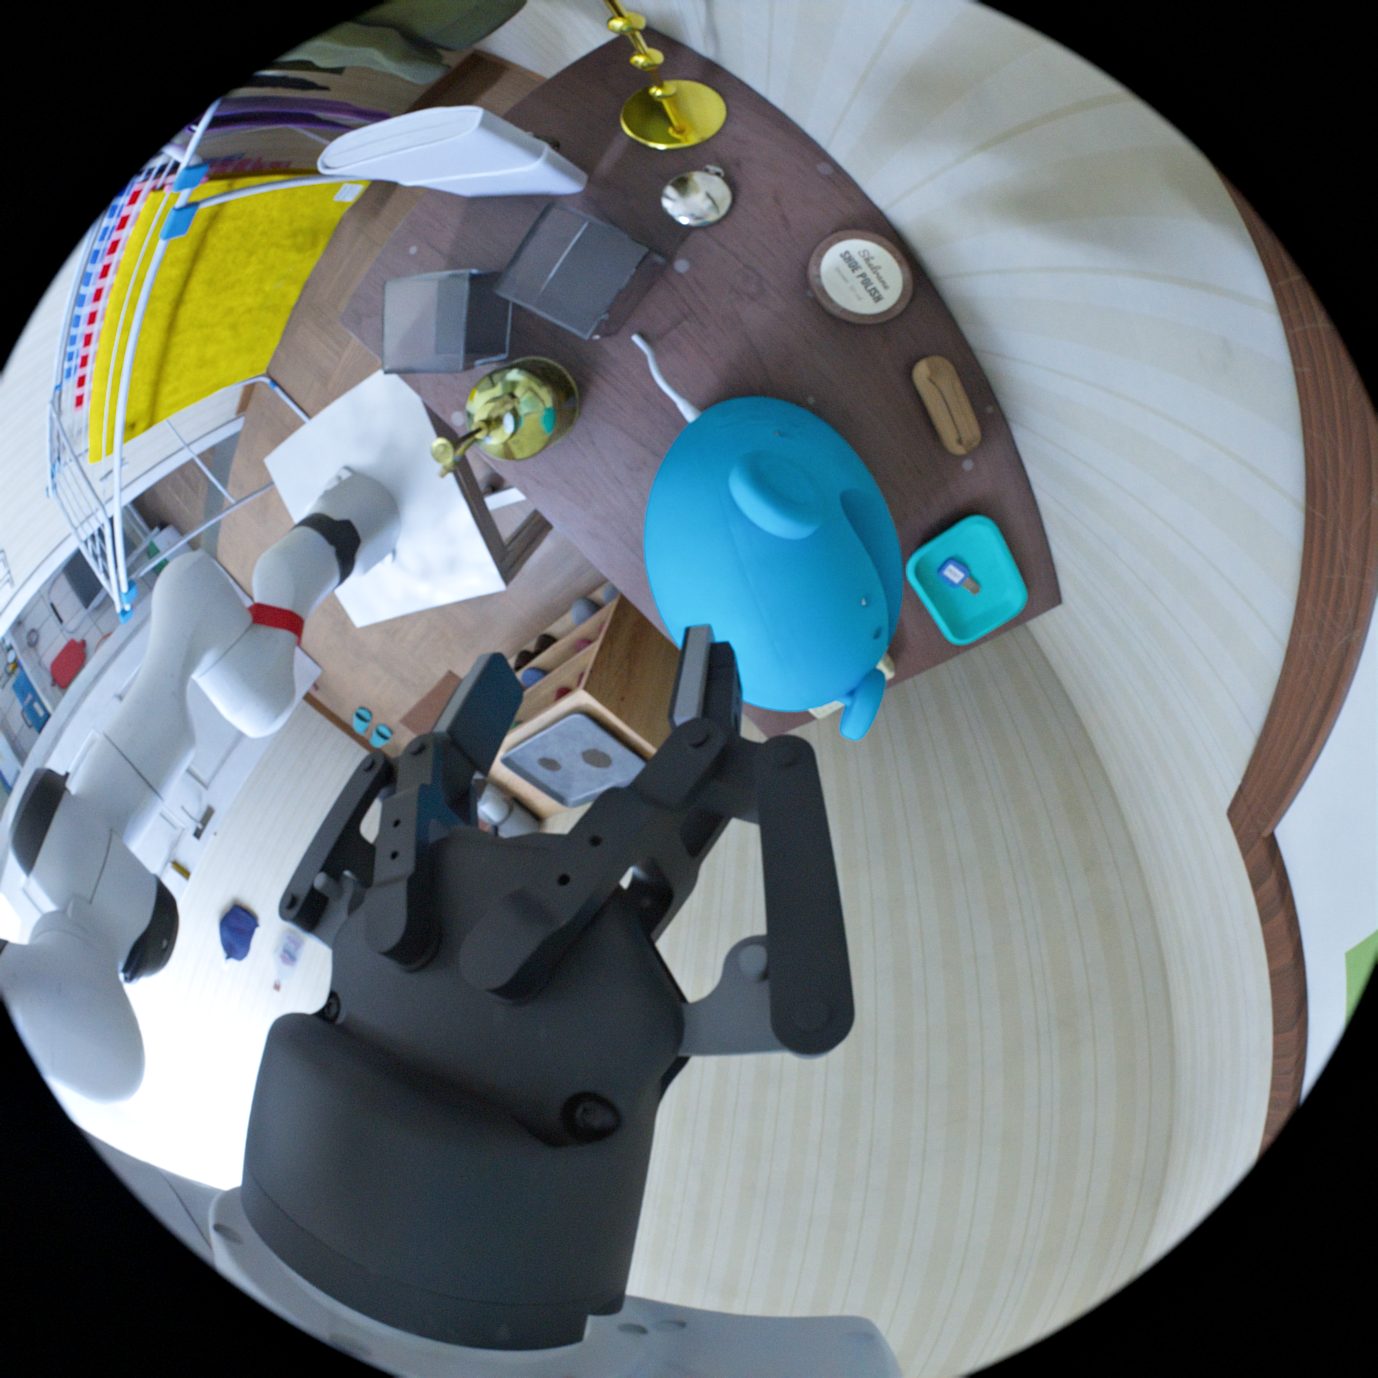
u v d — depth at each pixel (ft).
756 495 0.592
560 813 4.267
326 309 2.558
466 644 5.448
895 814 2.083
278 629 1.380
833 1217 0.875
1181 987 0.600
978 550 1.225
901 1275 0.488
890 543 0.843
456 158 0.362
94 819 0.476
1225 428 0.198
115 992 0.230
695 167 0.619
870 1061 1.355
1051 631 1.639
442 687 6.043
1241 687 0.351
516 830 4.041
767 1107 1.444
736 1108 1.514
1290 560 0.165
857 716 0.849
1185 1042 0.463
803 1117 1.323
